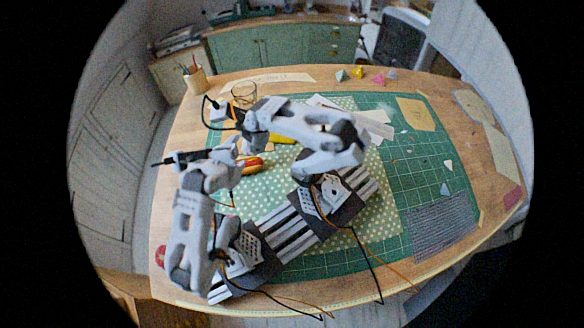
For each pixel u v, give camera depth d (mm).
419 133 569
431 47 1708
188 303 296
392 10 1668
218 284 337
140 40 1212
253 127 284
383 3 3459
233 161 277
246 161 473
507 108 624
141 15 926
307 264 371
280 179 480
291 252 363
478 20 581
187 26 1409
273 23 1309
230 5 1438
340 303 321
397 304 932
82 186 607
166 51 1357
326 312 311
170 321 480
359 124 578
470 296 542
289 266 368
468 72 942
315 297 331
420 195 452
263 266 336
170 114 1903
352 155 212
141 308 349
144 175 1463
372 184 445
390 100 652
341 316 927
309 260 376
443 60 2009
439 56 2072
